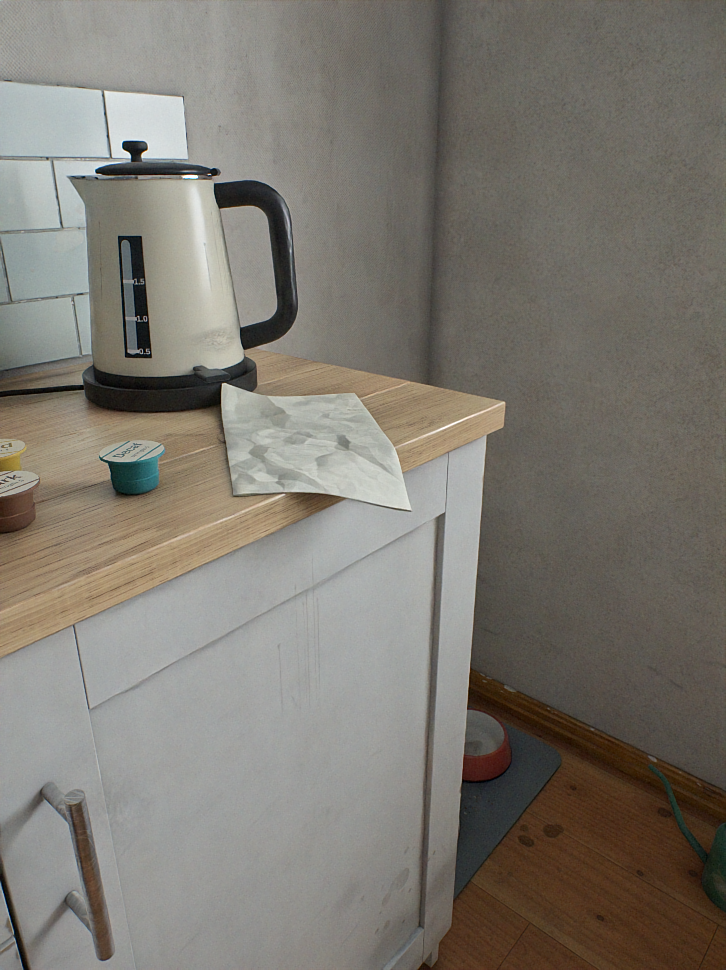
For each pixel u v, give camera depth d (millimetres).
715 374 1133
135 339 695
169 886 579
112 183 660
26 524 475
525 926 1155
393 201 1283
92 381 747
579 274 1228
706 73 1023
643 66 1073
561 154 1189
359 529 634
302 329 1196
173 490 535
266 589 563
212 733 570
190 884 598
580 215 1198
